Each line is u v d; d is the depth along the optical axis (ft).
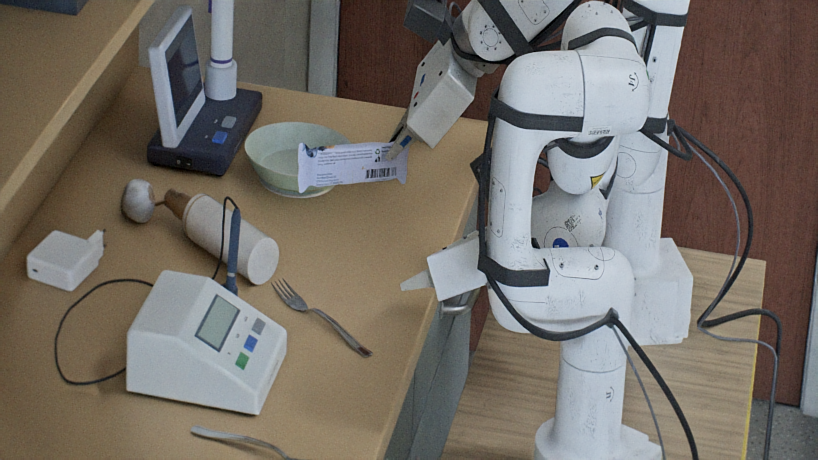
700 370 10.248
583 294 8.810
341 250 10.547
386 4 15.654
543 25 9.995
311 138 11.292
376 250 10.574
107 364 9.547
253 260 10.140
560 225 9.251
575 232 9.242
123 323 9.839
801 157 15.481
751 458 15.458
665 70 9.732
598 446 9.029
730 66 15.377
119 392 9.373
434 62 10.456
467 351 12.163
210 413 9.299
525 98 8.529
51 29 9.118
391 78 15.806
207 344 9.316
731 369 10.275
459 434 9.656
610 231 10.357
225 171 11.045
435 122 10.275
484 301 16.184
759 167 15.552
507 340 10.342
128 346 9.287
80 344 9.663
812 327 15.794
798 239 15.657
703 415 9.930
